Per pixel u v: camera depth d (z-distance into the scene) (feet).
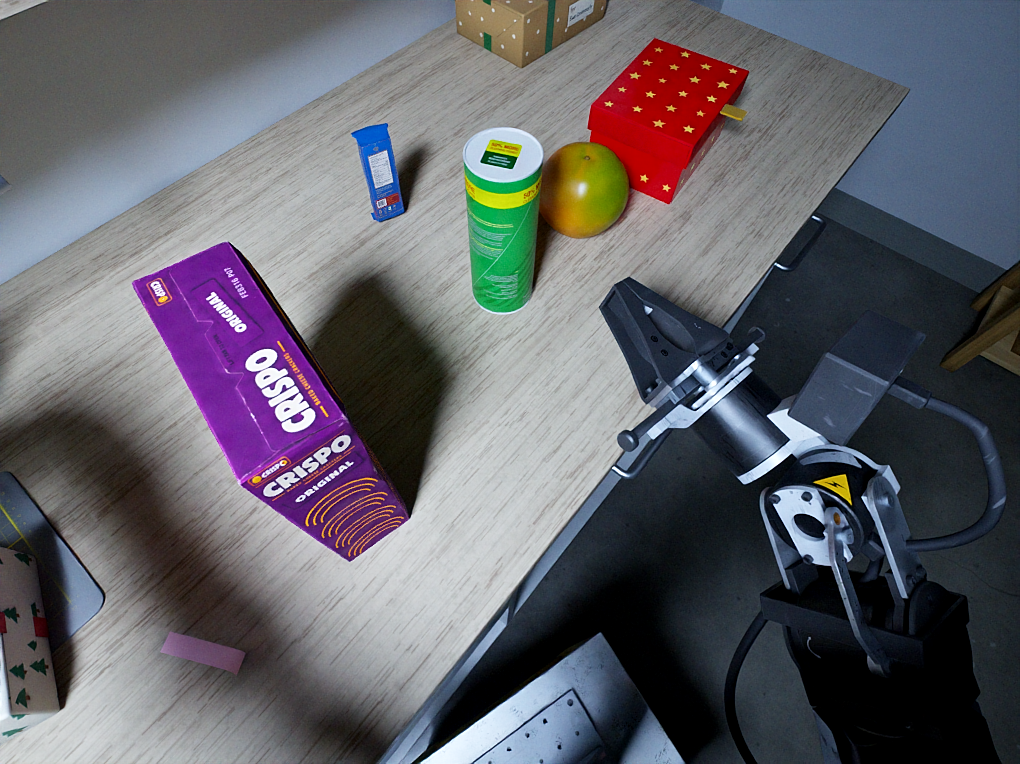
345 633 1.391
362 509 1.261
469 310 1.905
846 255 5.987
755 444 1.089
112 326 1.855
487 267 1.696
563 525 1.536
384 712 1.306
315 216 2.124
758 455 1.088
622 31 2.803
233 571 1.463
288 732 1.284
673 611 4.158
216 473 1.599
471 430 1.676
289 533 1.515
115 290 1.932
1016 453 4.837
